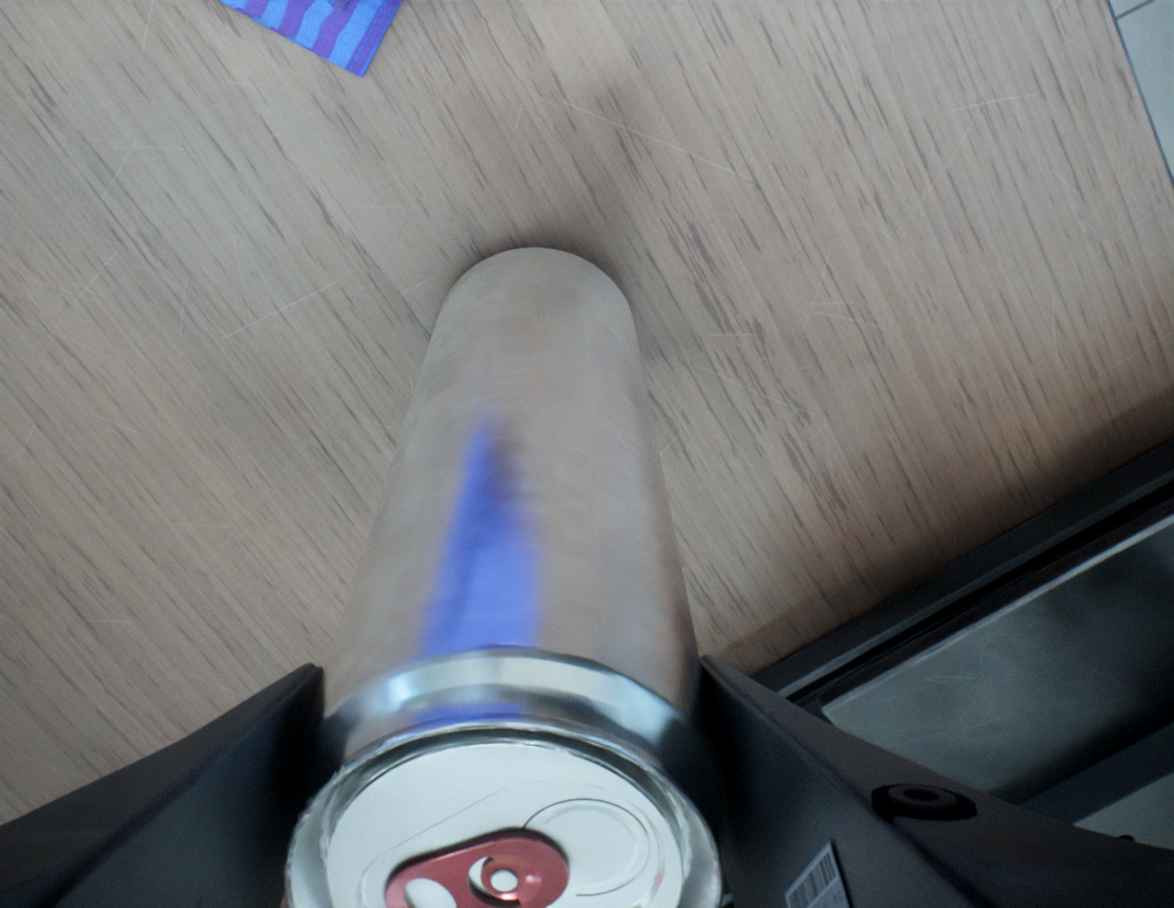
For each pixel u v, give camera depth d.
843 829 0.072
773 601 0.263
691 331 0.235
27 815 0.068
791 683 0.259
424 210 0.224
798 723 0.089
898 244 0.226
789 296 0.231
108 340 0.238
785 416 0.243
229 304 0.234
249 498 0.253
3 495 0.254
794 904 0.083
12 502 0.255
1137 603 0.217
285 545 0.259
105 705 0.279
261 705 0.098
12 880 0.054
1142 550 0.211
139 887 0.066
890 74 0.212
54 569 0.262
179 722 0.281
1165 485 0.234
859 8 0.207
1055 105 0.214
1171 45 0.956
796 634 0.267
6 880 0.054
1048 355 0.236
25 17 0.210
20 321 0.236
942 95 0.213
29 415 0.245
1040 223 0.224
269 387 0.242
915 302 0.231
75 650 0.272
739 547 0.257
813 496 0.251
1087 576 0.214
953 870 0.057
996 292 0.230
